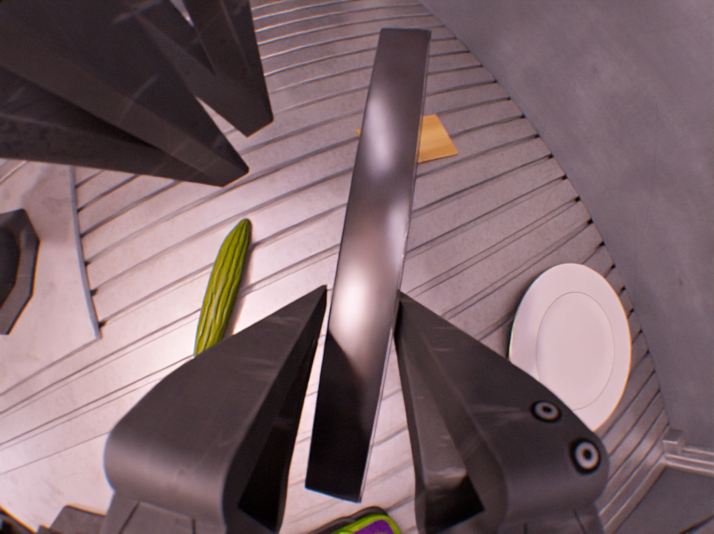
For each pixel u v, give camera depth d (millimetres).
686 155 260
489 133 473
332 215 409
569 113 413
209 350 55
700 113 216
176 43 52
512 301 402
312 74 454
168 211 366
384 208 83
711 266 272
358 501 76
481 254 426
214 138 50
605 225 443
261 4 496
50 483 229
